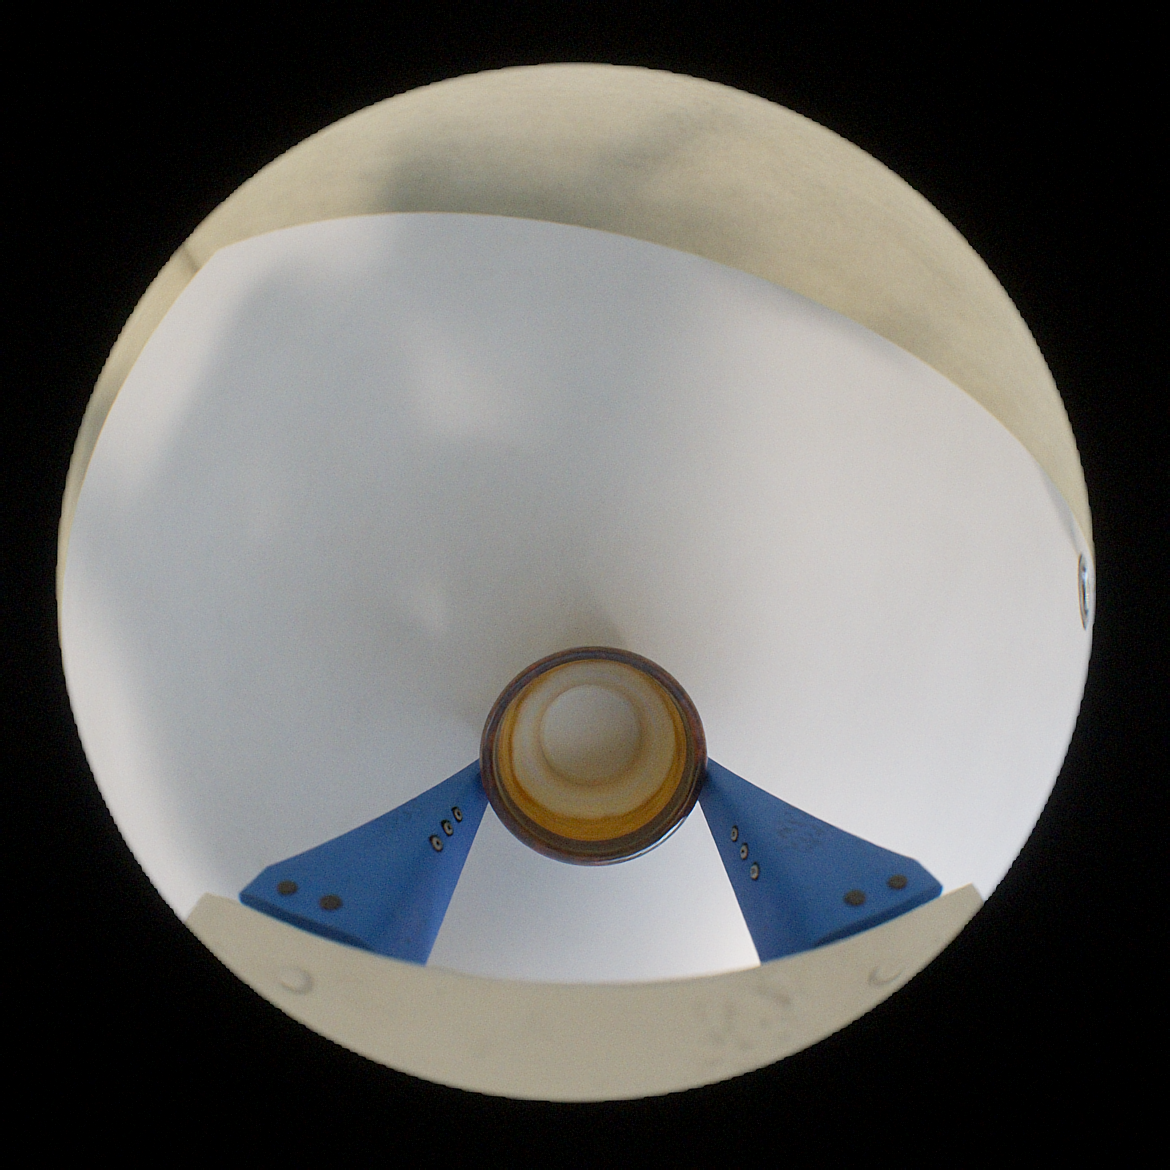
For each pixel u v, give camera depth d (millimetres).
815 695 179
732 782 116
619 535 194
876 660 181
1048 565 187
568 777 167
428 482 200
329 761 176
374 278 229
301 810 171
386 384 211
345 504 199
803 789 171
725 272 225
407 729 179
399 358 214
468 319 218
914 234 192
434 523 196
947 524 193
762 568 190
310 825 170
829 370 210
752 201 258
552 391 208
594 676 165
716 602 187
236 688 182
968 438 204
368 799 173
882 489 197
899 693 178
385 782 175
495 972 156
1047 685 172
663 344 213
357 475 201
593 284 222
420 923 69
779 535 193
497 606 189
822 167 183
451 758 177
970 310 224
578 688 174
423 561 193
